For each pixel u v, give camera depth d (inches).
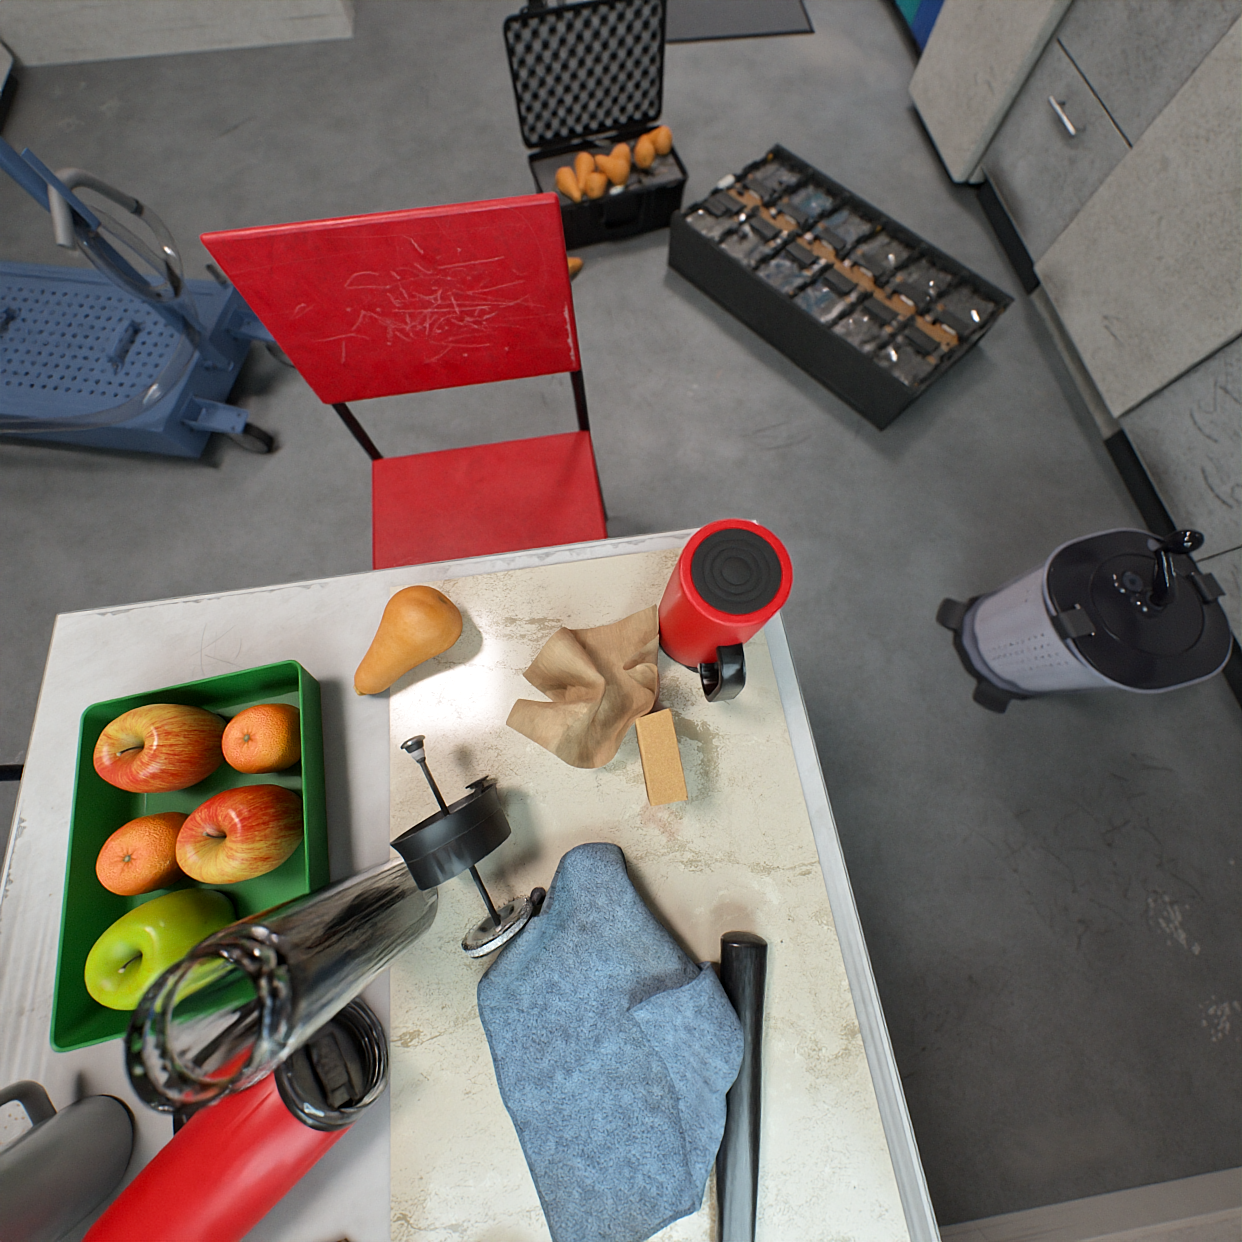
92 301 52.79
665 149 61.24
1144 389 48.15
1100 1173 36.31
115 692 17.65
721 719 17.23
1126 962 40.33
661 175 61.45
